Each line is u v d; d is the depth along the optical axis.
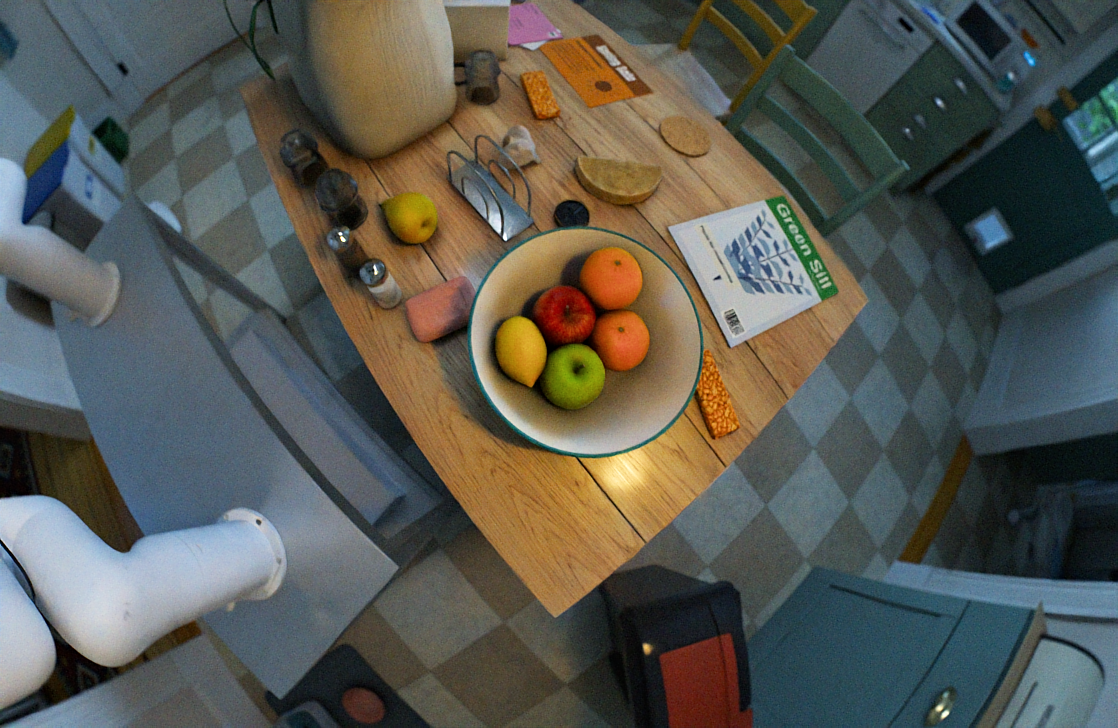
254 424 0.440
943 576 1.022
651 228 0.609
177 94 1.335
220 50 1.453
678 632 0.701
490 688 0.975
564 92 0.665
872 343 1.558
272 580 0.381
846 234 1.709
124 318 0.425
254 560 0.349
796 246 0.649
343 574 0.413
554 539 0.466
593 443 0.442
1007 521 1.471
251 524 0.394
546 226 0.580
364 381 1.178
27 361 0.578
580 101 0.664
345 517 0.434
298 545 0.411
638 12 1.953
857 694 0.635
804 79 0.689
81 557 0.134
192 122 1.307
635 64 0.723
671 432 0.527
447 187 0.572
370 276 0.430
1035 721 0.248
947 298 1.774
